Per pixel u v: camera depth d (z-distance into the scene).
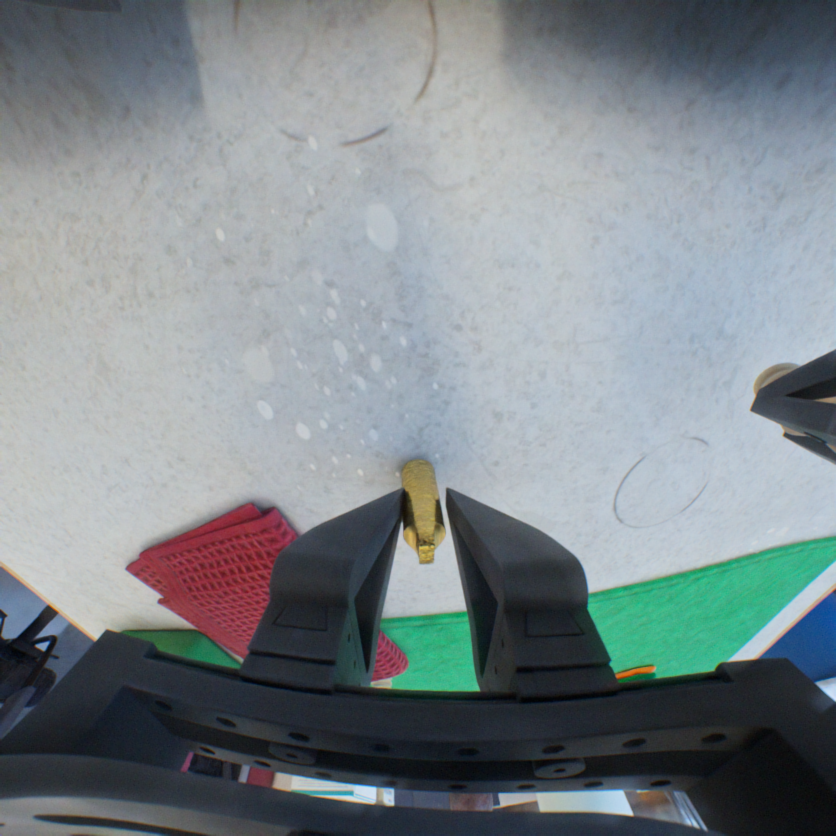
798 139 0.091
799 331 0.127
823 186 0.097
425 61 0.083
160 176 0.096
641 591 0.221
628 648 0.273
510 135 0.095
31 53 0.077
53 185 0.093
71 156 0.089
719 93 0.085
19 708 0.792
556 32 0.078
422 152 0.098
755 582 0.233
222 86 0.084
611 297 0.122
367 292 0.121
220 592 0.186
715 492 0.179
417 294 0.122
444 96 0.089
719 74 0.082
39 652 1.013
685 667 0.325
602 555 0.201
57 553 0.200
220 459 0.157
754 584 0.235
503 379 0.139
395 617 0.228
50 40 0.076
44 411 0.141
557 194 0.104
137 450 0.154
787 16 0.078
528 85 0.086
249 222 0.107
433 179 0.102
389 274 0.118
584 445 0.157
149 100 0.083
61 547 0.196
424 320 0.127
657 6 0.075
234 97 0.086
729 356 0.134
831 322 0.124
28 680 0.856
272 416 0.146
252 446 0.154
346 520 0.095
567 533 0.189
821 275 0.114
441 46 0.081
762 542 0.211
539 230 0.111
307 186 0.102
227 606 0.194
